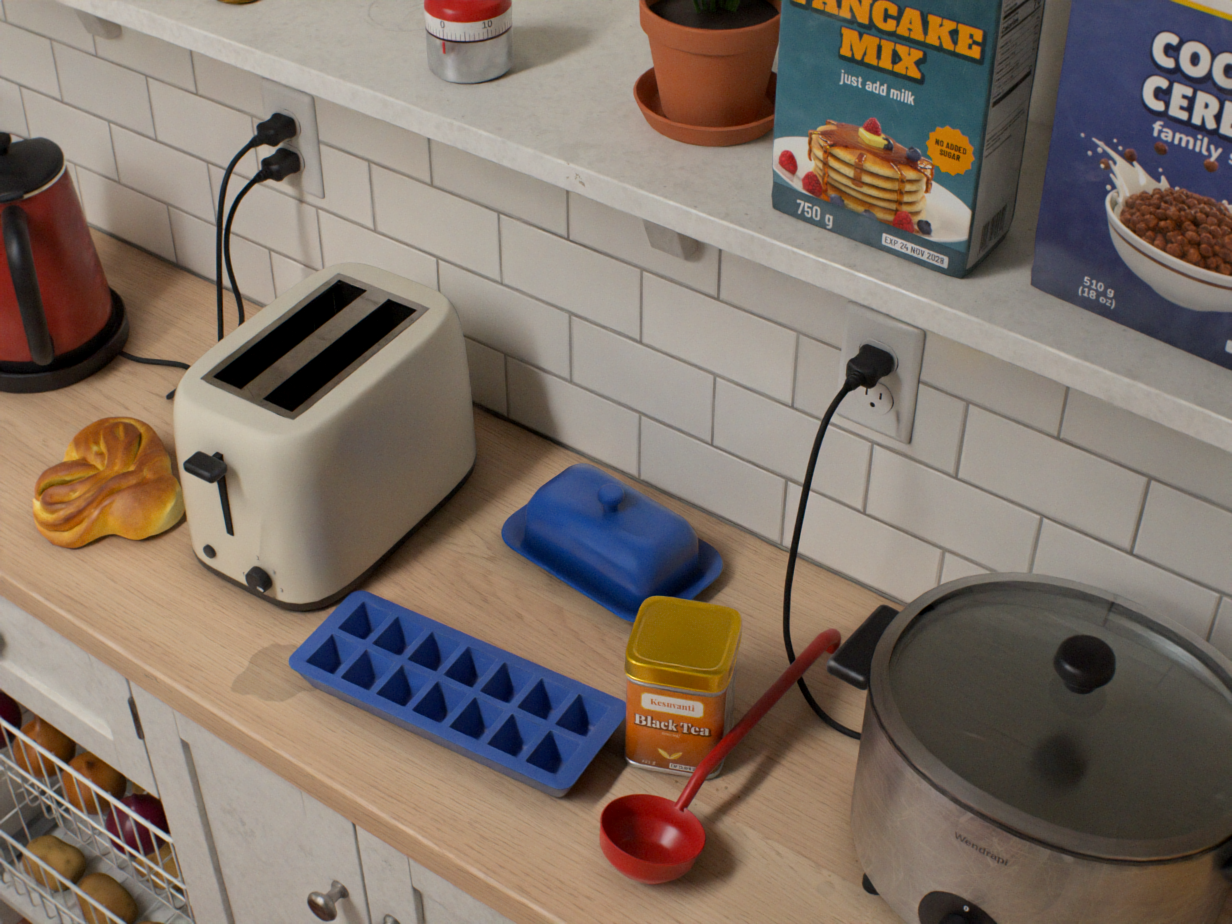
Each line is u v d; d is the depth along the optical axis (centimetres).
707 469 163.2
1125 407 102.6
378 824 140.7
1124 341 104.1
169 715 156.6
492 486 169.1
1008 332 104.9
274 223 182.4
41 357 172.2
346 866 151.4
